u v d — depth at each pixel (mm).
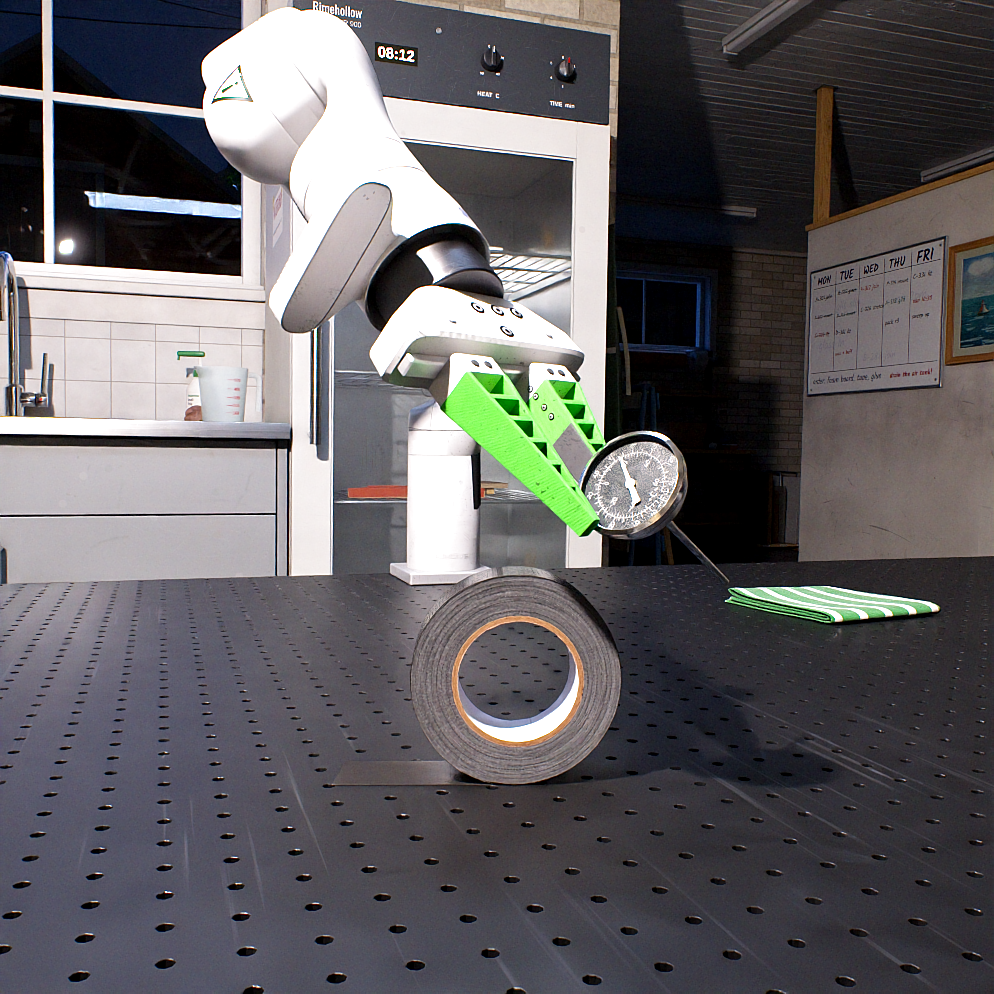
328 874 382
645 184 6957
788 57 4682
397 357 440
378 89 575
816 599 1062
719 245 8978
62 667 724
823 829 435
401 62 1925
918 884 385
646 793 477
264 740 553
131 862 390
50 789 470
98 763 509
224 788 475
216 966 313
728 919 350
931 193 4297
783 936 338
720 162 6397
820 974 314
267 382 2364
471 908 355
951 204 4187
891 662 784
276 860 394
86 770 498
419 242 490
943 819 449
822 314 5002
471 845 412
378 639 847
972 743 567
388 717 604
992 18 4236
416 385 463
